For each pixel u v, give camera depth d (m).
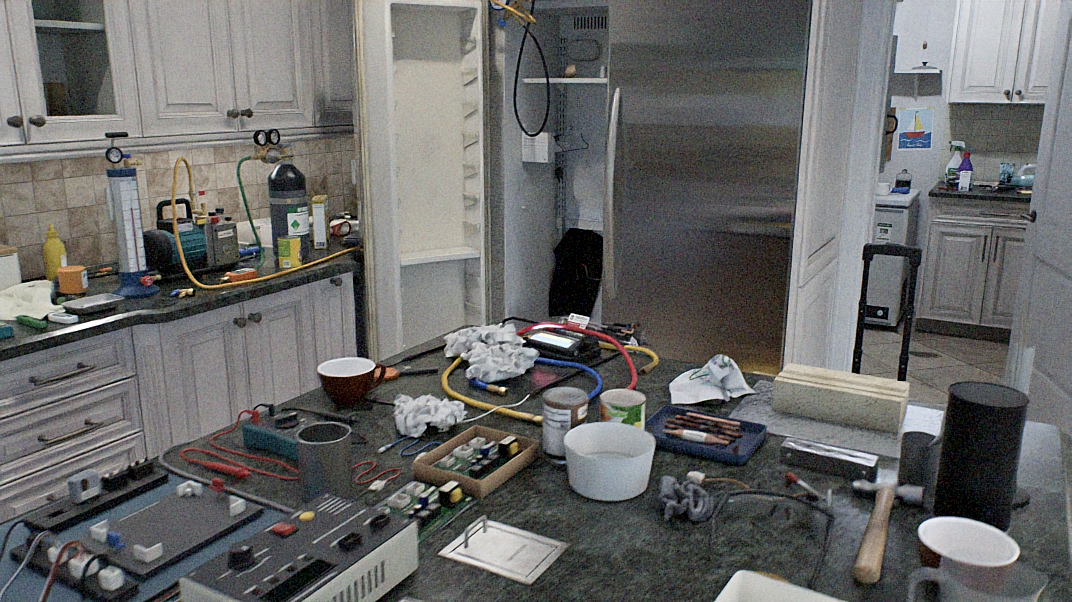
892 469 1.389
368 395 1.710
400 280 3.010
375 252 3.043
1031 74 4.895
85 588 1.030
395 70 2.844
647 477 1.302
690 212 2.875
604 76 3.300
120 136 2.412
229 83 2.885
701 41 2.733
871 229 3.323
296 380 2.886
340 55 3.326
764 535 1.185
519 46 3.268
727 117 2.743
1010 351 3.936
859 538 1.178
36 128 2.339
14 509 2.139
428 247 3.164
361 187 2.980
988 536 1.077
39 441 2.167
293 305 2.826
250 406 2.708
